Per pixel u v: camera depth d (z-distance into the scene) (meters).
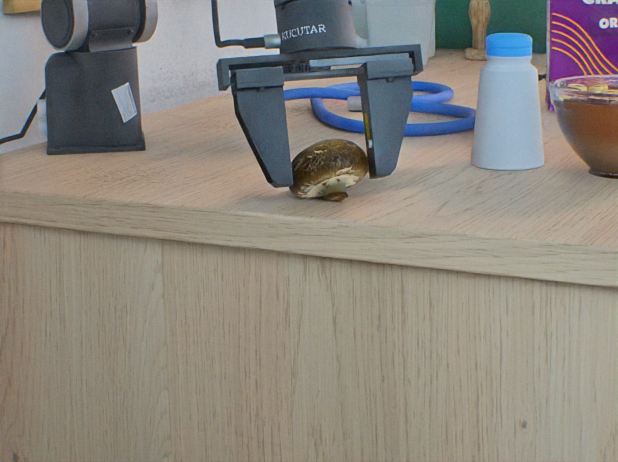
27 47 1.258
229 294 0.984
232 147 1.205
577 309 0.865
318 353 0.961
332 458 0.976
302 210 0.949
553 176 1.051
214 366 1.005
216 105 1.467
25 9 1.227
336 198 0.971
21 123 1.261
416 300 0.916
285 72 0.971
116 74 1.191
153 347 1.027
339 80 1.659
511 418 0.903
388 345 0.934
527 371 0.890
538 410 0.893
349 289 0.938
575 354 0.872
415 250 0.895
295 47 0.945
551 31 1.349
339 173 0.954
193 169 1.107
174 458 1.042
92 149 1.190
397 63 0.958
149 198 0.998
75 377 1.069
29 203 1.036
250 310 0.979
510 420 0.904
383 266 0.922
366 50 0.961
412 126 1.239
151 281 1.014
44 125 1.216
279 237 0.940
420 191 1.004
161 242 1.001
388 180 1.047
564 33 1.348
